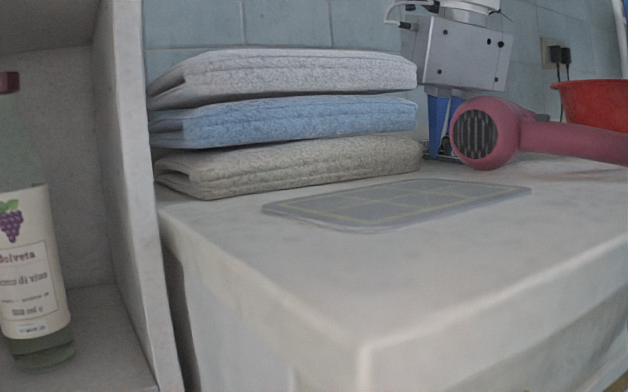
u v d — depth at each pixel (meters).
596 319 0.281
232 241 0.247
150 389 0.329
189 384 0.399
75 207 0.562
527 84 0.987
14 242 0.322
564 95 0.728
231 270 0.212
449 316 0.136
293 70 0.416
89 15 0.407
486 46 0.542
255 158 0.412
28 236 0.330
